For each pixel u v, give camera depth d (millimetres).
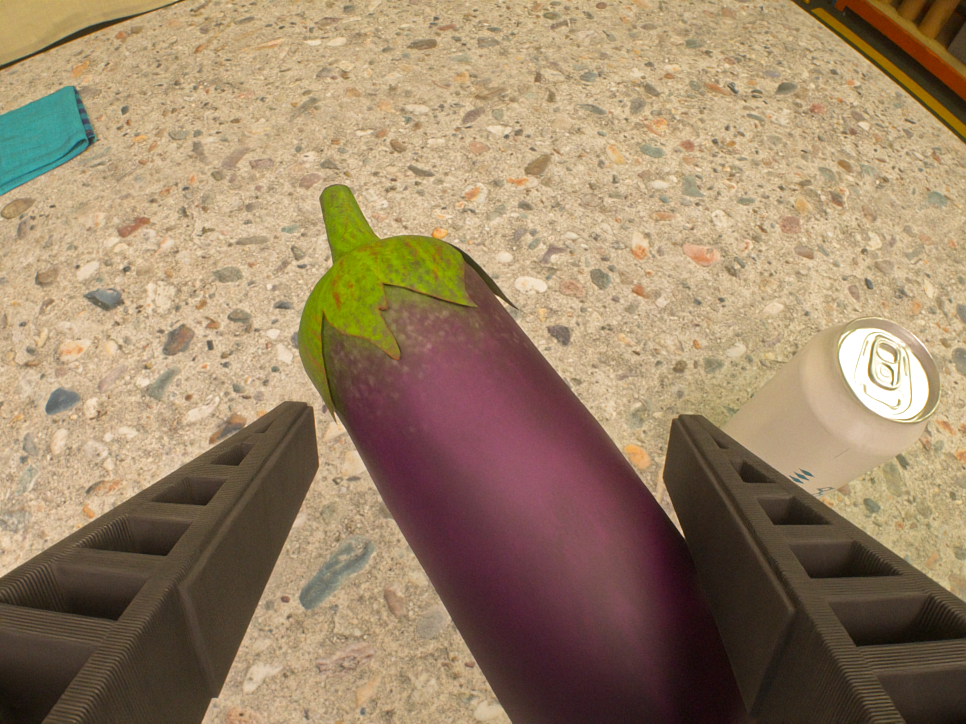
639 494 85
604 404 421
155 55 568
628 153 539
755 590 62
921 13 2082
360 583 355
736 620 67
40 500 359
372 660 335
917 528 394
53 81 546
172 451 382
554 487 79
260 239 465
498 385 83
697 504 83
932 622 54
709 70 612
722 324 460
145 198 478
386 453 85
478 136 535
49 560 56
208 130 519
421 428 81
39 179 483
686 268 482
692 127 565
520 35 613
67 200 473
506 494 78
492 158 523
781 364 447
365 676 331
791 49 651
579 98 571
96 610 58
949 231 534
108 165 494
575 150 535
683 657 74
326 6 619
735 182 534
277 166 503
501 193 504
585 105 566
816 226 518
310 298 91
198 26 594
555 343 441
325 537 366
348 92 552
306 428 94
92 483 368
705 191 525
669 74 602
